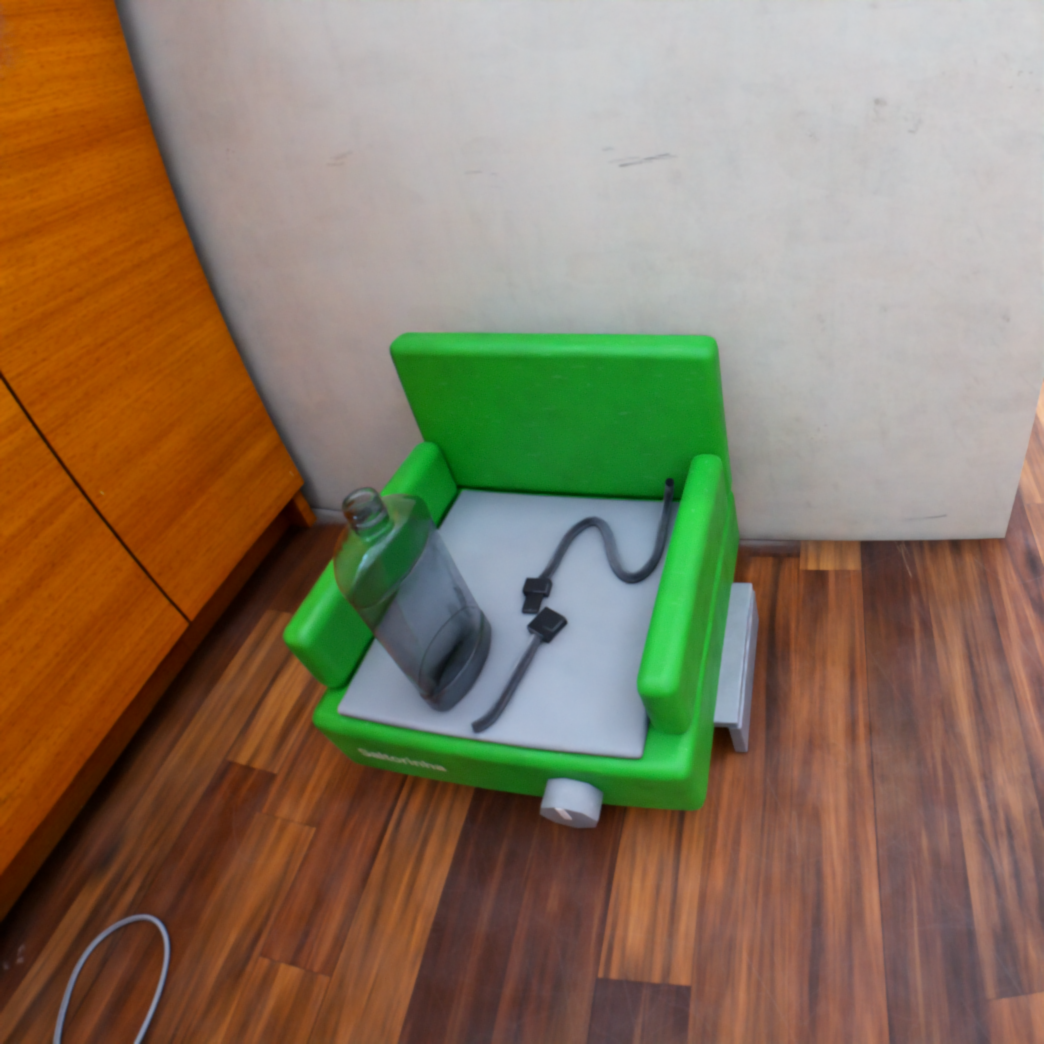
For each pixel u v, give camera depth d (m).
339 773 0.417
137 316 0.389
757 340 0.610
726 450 0.600
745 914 0.400
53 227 0.297
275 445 0.582
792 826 0.470
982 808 0.496
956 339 0.629
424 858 0.380
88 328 0.337
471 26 0.422
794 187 0.532
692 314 0.589
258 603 0.541
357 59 0.416
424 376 0.511
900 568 0.741
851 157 0.523
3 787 0.218
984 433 0.697
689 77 0.472
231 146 0.429
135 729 0.371
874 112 0.503
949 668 0.626
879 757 0.535
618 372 0.529
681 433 0.570
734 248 0.557
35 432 0.287
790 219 0.548
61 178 0.299
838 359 0.630
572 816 0.372
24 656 0.257
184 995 0.228
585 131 0.484
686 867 0.426
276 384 0.576
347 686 0.381
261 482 0.556
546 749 0.377
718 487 0.556
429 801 0.423
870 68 0.483
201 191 0.444
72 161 0.306
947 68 0.488
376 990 0.284
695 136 0.499
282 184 0.460
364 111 0.441
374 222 0.497
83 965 0.211
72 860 0.261
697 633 0.447
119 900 0.257
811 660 0.621
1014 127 0.519
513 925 0.356
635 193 0.519
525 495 0.586
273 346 0.550
